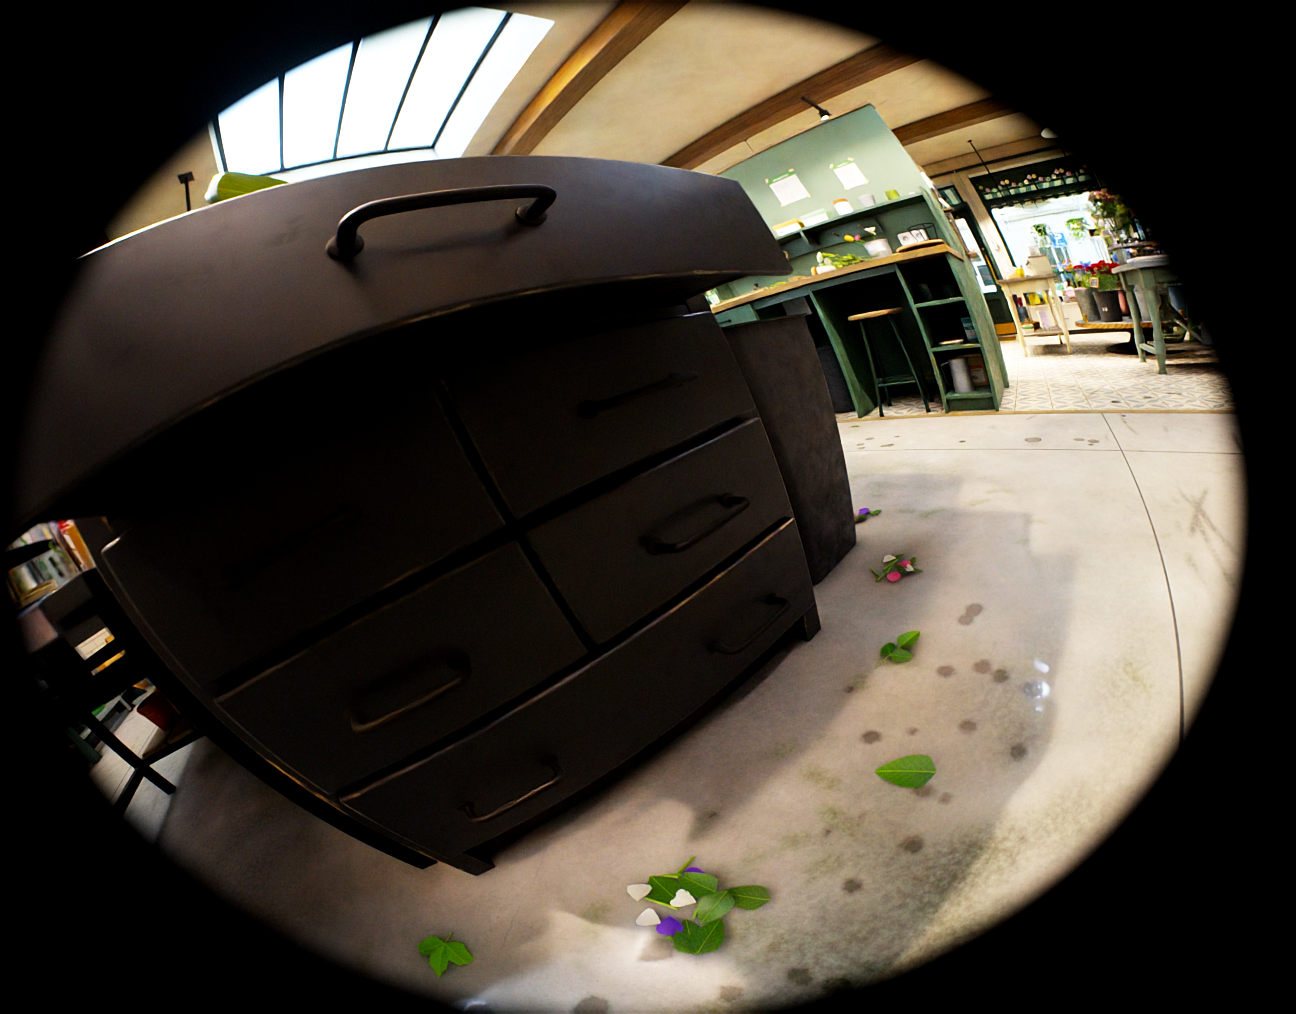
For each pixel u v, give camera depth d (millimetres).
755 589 556
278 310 143
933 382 1991
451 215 184
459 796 337
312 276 149
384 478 305
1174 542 350
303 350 156
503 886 338
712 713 615
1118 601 365
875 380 1841
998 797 246
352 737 283
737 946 196
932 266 1528
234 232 113
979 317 1333
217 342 127
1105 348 1712
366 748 289
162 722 634
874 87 1296
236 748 264
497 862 386
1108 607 372
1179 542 341
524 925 266
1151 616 294
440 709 333
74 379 77
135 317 93
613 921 264
